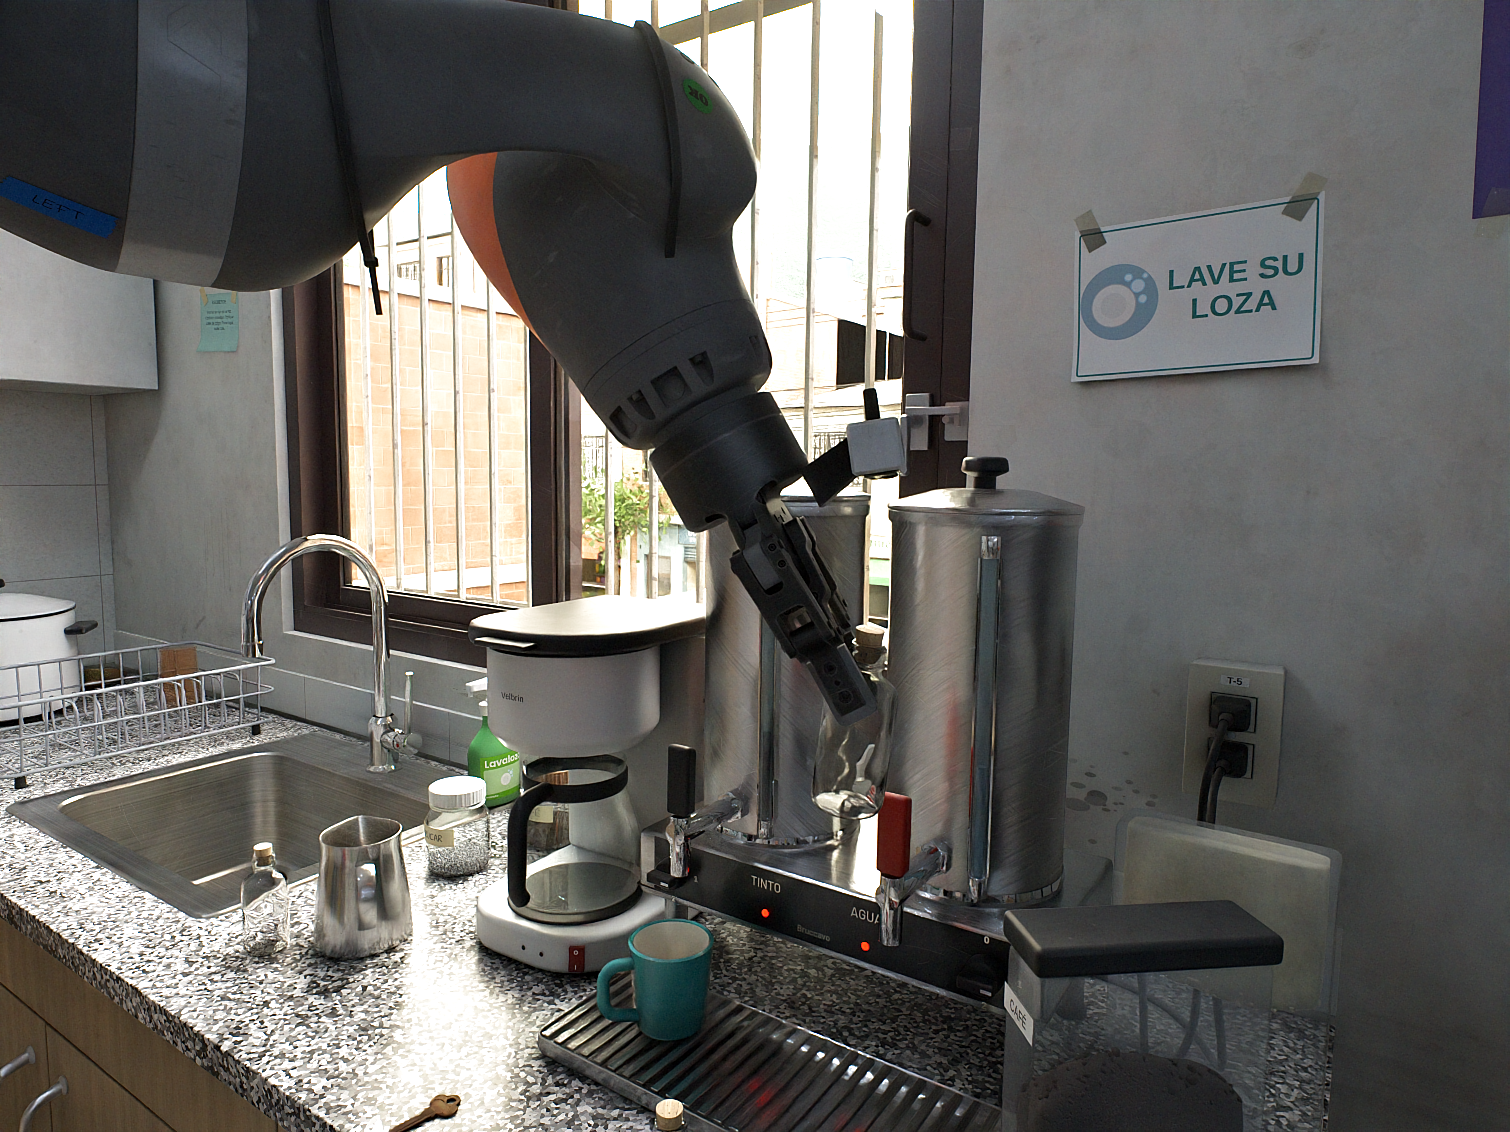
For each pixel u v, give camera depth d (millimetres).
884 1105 651
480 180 454
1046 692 683
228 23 329
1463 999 746
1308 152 762
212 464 1795
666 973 705
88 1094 995
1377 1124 786
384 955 871
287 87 342
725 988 823
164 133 324
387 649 1376
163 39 317
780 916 755
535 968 852
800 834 792
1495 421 708
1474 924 738
